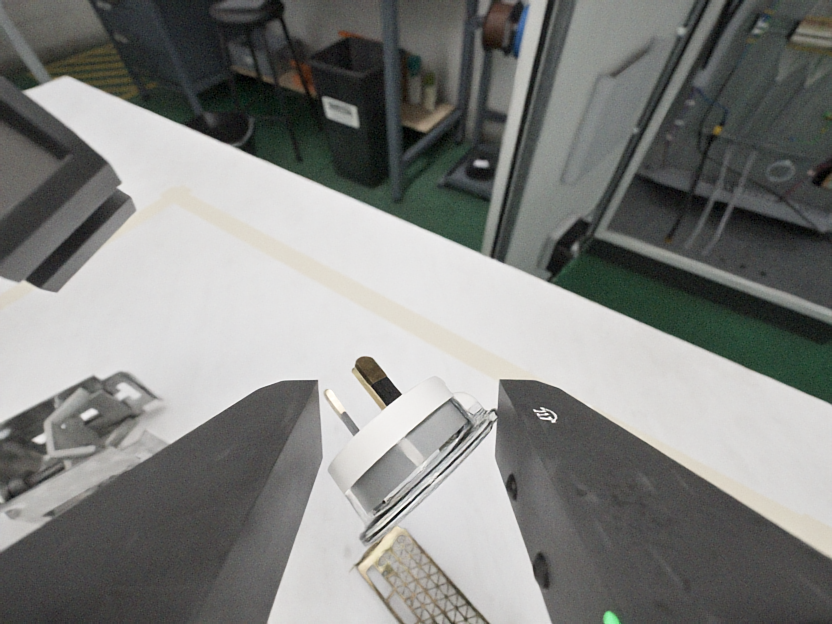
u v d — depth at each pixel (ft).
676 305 4.500
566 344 1.165
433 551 0.844
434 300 1.275
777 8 3.666
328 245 1.442
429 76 5.639
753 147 4.435
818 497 0.901
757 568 0.168
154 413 1.046
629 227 4.844
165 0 6.075
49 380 1.111
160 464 0.237
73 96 2.229
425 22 5.842
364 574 0.792
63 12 9.008
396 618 0.748
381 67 4.702
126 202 0.272
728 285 4.279
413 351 1.156
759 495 0.904
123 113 2.095
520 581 0.810
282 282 1.331
